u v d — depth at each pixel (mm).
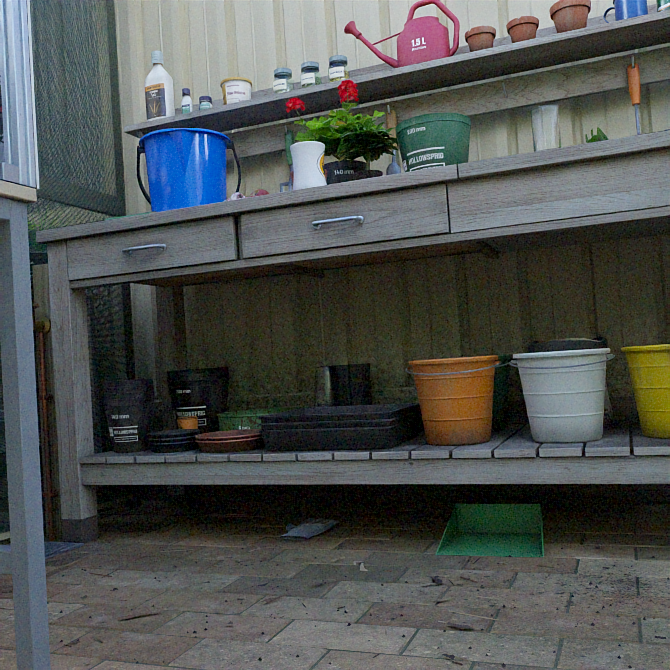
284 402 2523
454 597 1393
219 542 1964
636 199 1534
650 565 1512
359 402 2209
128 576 1687
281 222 1825
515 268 2258
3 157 1118
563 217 1587
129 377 2592
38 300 2169
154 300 2752
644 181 1529
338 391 2235
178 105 2702
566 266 2207
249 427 2138
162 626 1339
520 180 1620
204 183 2133
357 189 1735
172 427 2538
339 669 1100
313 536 1966
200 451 1999
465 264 2335
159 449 2021
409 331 2412
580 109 2216
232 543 1942
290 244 1816
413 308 2395
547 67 2234
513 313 2260
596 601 1319
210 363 2669
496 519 1858
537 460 1611
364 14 2448
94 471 2042
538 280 2251
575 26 2006
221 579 1612
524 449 1613
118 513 2477
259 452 1878
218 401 2375
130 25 2781
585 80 2113
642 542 1689
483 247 1941
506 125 2274
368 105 2443
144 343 2752
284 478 1832
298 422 1846
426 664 1097
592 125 2198
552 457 1600
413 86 2253
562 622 1228
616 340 2168
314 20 2509
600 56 2187
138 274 1987
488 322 2303
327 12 2507
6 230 1058
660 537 1724
